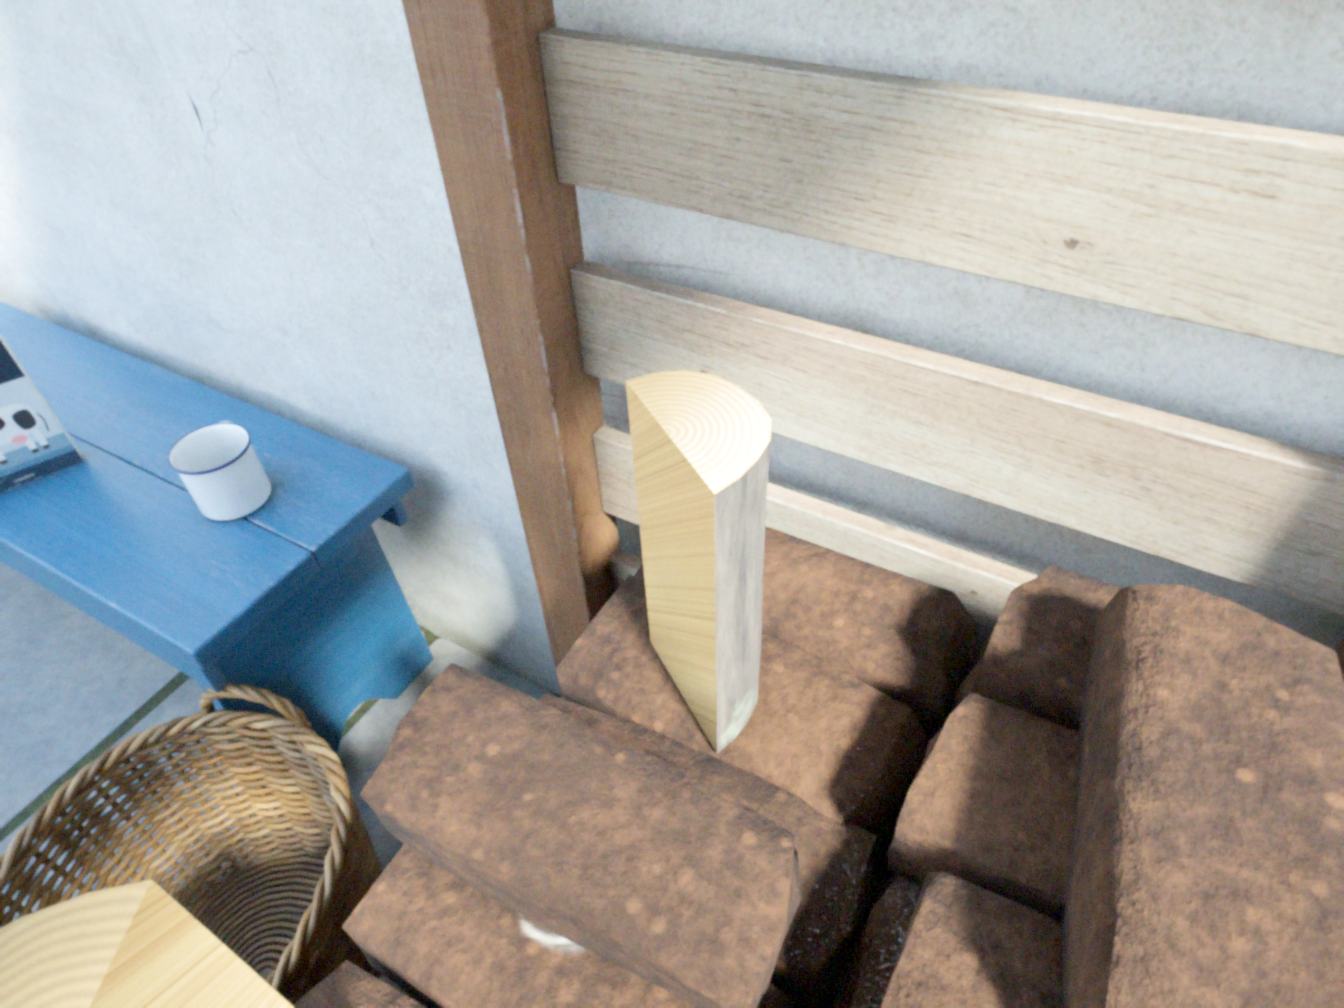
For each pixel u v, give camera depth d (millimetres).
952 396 578
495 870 436
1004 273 507
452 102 576
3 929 256
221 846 1116
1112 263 473
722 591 448
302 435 1115
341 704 1236
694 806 452
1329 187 403
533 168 606
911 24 505
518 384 732
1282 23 421
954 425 591
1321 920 333
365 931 485
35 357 1271
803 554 678
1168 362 549
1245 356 523
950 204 498
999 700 544
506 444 798
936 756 478
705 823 445
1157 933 333
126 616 910
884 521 761
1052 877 429
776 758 553
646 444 465
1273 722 394
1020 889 434
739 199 565
